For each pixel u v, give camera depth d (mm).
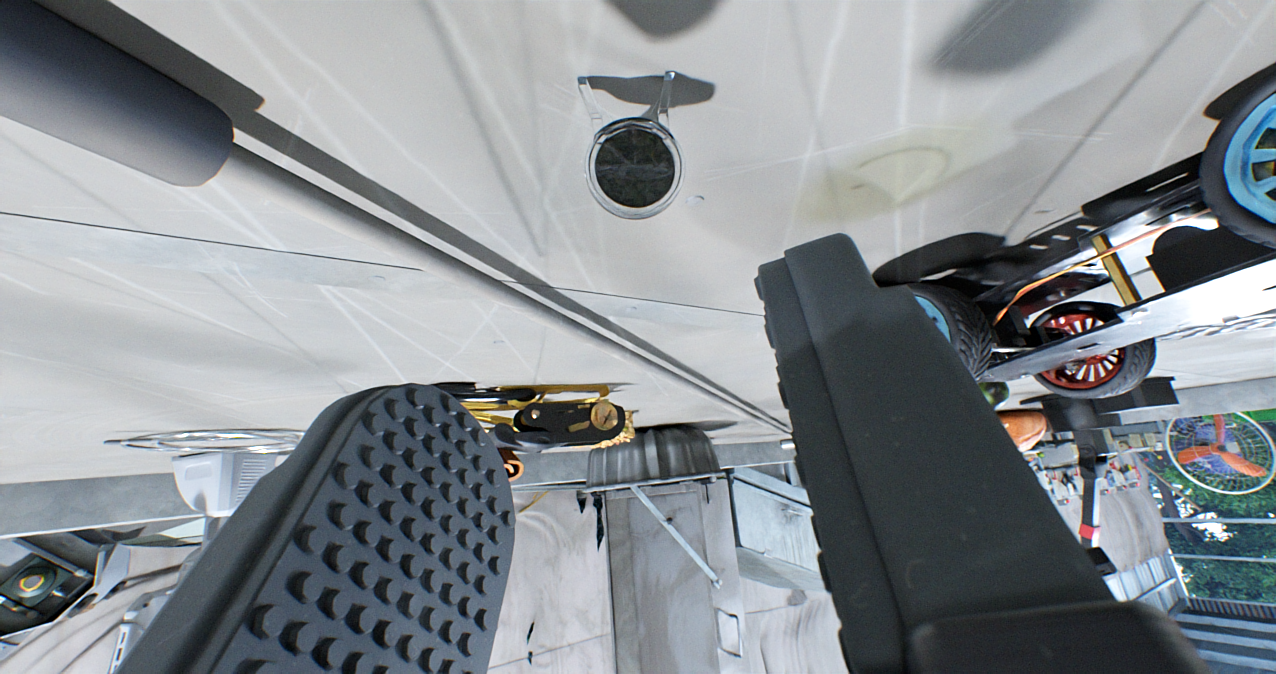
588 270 280
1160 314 257
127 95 122
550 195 207
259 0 120
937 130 193
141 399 429
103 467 743
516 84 150
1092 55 165
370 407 74
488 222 222
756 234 260
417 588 72
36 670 2311
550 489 3062
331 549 62
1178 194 230
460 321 334
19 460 620
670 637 2925
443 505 81
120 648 626
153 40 127
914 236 282
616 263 275
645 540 3179
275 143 163
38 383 363
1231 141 186
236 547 59
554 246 249
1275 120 180
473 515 87
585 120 168
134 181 174
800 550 2934
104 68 118
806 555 2949
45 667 2327
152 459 726
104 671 2400
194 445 660
